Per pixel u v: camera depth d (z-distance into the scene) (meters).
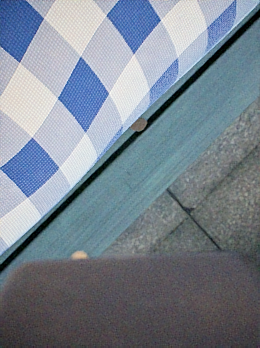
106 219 0.714
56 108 0.234
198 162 1.425
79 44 0.225
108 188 0.685
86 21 0.223
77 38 0.224
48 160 0.248
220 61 0.685
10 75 0.216
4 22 0.205
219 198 1.577
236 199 1.636
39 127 0.235
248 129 1.482
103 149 0.272
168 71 0.261
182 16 0.249
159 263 0.054
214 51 0.669
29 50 0.215
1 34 0.206
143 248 1.481
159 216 1.447
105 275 0.051
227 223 1.679
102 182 0.673
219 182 1.533
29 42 0.214
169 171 0.740
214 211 1.598
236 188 1.603
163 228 1.487
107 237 0.735
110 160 0.670
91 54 0.230
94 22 0.225
